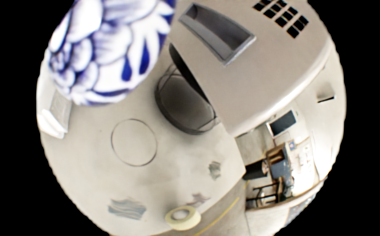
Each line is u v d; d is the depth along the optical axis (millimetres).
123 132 148
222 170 231
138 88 217
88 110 116
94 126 114
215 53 85
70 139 66
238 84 77
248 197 1237
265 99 62
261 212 675
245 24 62
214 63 90
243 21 63
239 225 651
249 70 69
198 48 101
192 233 429
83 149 79
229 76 81
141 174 126
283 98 52
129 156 132
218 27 98
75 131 80
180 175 165
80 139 83
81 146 79
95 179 67
